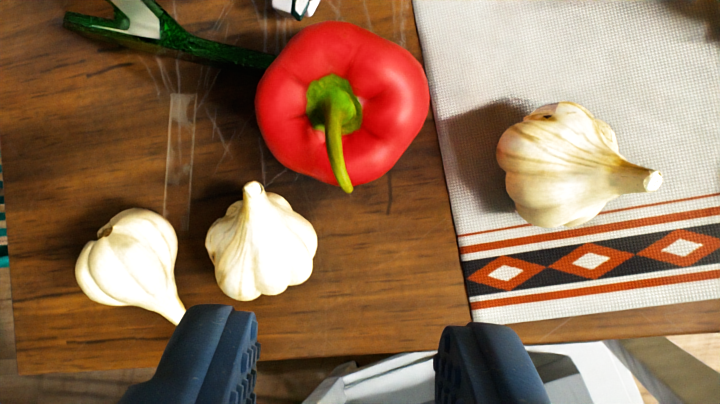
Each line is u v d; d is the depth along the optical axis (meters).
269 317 0.344
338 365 1.163
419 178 0.324
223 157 0.356
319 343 0.335
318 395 0.926
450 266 0.318
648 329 0.291
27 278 0.389
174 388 0.068
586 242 0.300
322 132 0.280
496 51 0.316
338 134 0.256
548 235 0.305
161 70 0.370
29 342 0.387
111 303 0.325
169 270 0.333
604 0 0.303
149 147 0.370
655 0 0.296
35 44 0.396
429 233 0.321
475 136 0.316
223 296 0.352
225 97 0.357
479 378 0.074
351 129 0.277
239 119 0.354
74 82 0.386
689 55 0.291
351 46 0.265
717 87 0.287
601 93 0.301
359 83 0.267
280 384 1.193
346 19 0.339
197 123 0.361
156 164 0.368
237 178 0.353
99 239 0.320
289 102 0.277
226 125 0.356
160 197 0.366
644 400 1.019
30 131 0.394
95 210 0.378
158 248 0.323
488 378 0.074
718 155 0.286
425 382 0.970
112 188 0.375
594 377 0.904
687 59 0.291
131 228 0.319
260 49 0.353
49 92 0.391
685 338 1.007
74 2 0.389
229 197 0.354
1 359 1.376
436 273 0.319
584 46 0.304
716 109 0.287
